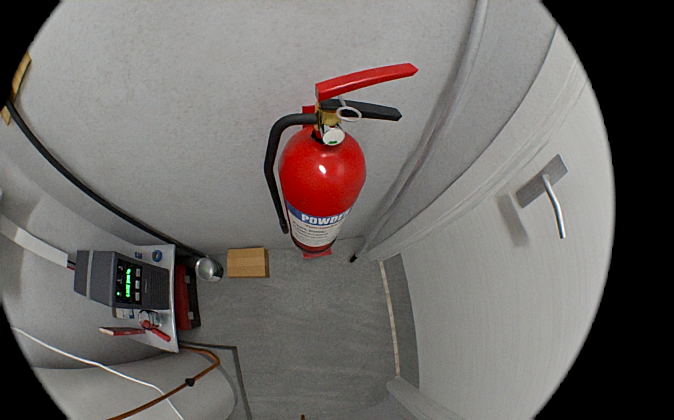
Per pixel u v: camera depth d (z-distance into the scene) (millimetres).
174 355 577
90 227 479
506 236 248
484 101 209
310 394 692
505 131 175
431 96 264
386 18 143
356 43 186
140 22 84
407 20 138
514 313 172
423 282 628
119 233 636
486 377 162
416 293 675
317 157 232
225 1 110
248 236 850
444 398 285
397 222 712
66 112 107
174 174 380
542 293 102
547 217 122
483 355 222
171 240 791
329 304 960
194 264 1067
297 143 247
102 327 336
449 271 474
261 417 592
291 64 214
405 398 463
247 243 952
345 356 807
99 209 419
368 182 547
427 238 608
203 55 172
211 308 941
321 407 639
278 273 1050
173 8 92
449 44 153
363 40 181
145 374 306
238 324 904
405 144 398
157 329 519
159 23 102
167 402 249
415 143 396
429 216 483
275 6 131
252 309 950
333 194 243
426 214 498
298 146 244
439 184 434
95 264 340
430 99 271
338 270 1050
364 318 909
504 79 132
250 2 120
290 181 254
